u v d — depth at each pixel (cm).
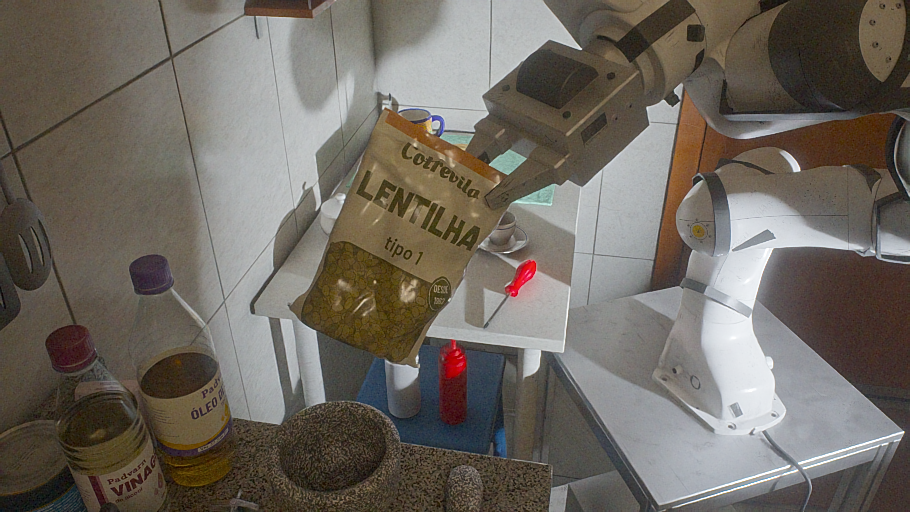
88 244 83.0
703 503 104.5
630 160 185.5
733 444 110.0
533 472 78.1
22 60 70.6
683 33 52.8
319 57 147.4
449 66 181.6
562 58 51.6
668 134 179.9
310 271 134.4
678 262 198.4
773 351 128.1
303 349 134.8
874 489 118.6
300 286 130.3
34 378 76.6
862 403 117.0
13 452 66.6
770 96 53.6
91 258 83.8
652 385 121.1
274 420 142.6
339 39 157.5
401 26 178.6
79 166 80.2
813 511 177.1
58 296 79.0
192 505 74.7
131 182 89.9
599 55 53.3
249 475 78.0
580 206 195.3
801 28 48.9
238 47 113.6
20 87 70.7
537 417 146.8
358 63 171.8
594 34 54.7
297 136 140.1
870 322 196.7
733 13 55.2
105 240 86.0
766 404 113.5
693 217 99.0
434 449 81.0
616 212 194.1
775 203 96.1
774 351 128.1
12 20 68.8
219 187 112.0
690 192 101.7
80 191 80.8
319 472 75.0
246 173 120.5
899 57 47.7
